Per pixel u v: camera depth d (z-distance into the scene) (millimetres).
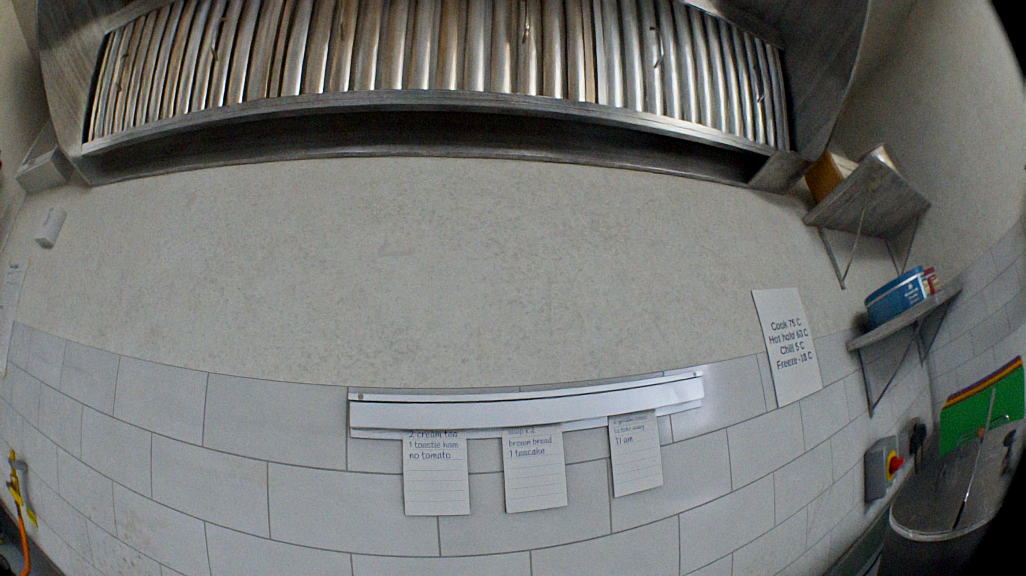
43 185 399
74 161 363
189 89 426
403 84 491
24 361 236
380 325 412
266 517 282
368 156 532
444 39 474
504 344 419
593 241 504
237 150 500
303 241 451
